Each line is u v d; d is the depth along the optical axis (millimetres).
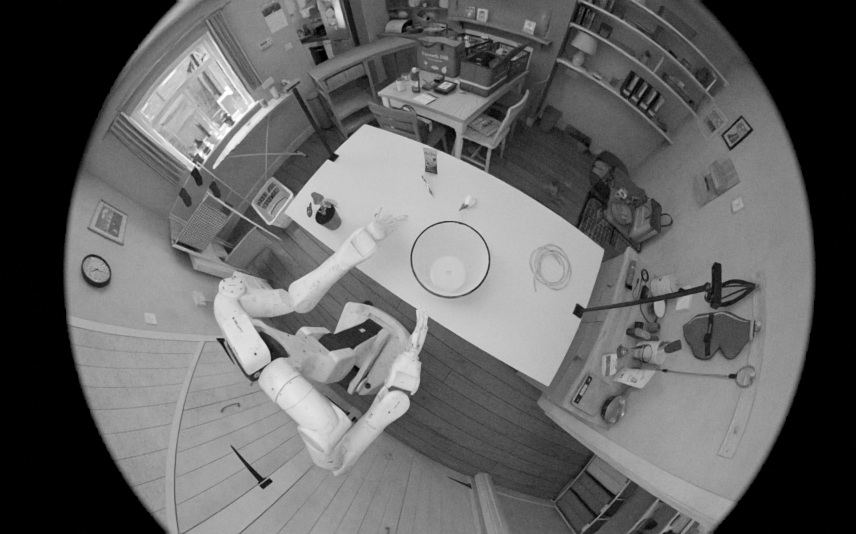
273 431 699
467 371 1576
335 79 1244
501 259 995
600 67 1097
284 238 1854
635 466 377
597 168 1953
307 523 329
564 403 746
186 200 1002
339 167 1139
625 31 523
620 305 622
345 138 2115
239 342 287
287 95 1304
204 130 884
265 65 980
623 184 1359
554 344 899
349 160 1149
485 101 1286
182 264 919
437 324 1663
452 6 1064
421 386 1551
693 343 447
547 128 2089
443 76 1331
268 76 1116
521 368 879
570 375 873
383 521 553
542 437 1408
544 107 2057
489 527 685
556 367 873
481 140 1543
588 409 710
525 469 1329
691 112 572
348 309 1318
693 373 377
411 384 590
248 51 687
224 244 1688
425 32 1561
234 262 1450
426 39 1174
